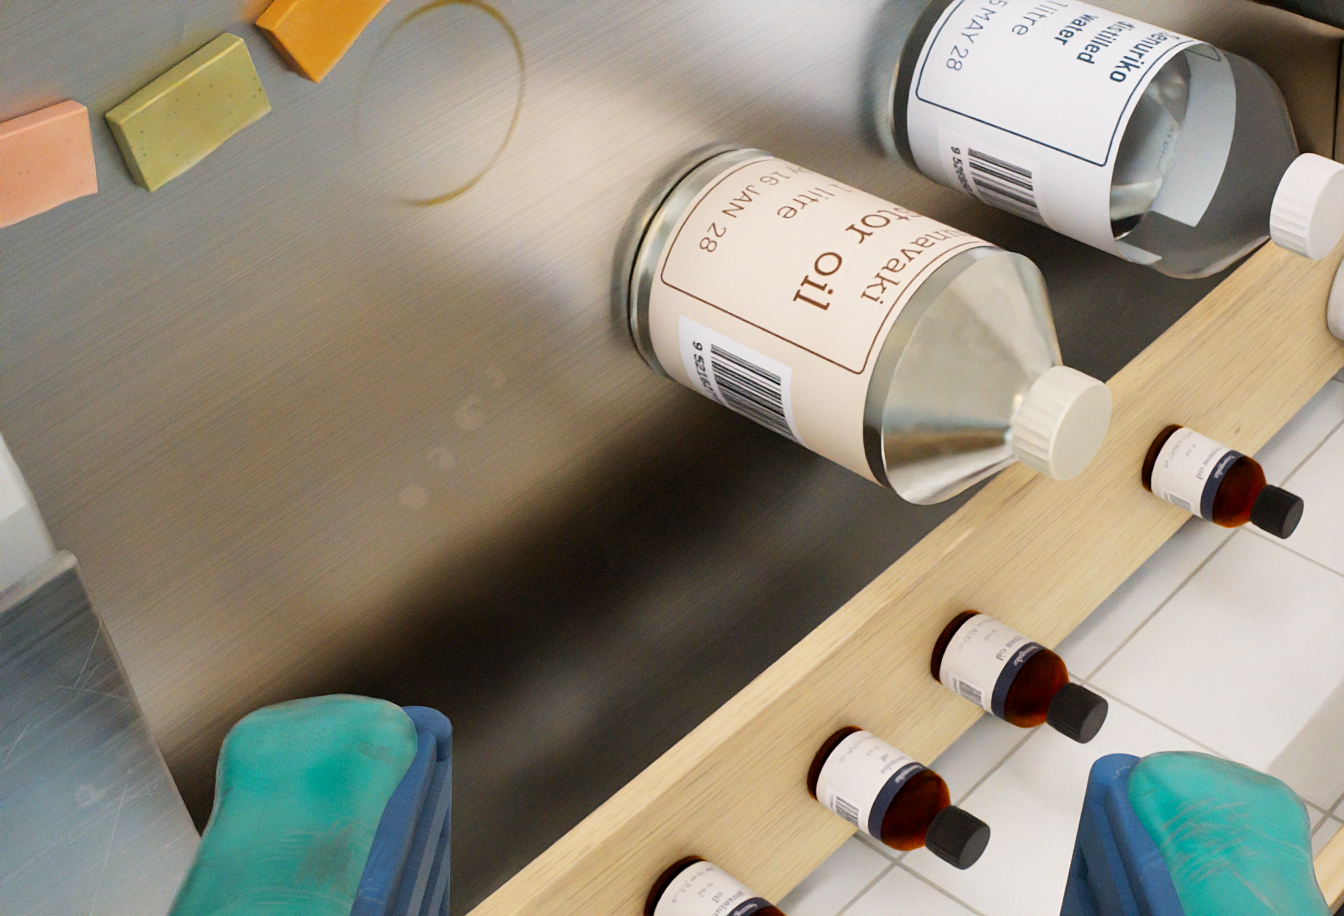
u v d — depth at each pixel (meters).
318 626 0.750
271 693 0.745
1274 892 0.104
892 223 0.754
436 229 0.712
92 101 0.584
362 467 0.733
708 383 0.796
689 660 0.940
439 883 0.116
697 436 0.874
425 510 0.768
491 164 0.718
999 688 0.872
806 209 0.767
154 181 0.601
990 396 0.721
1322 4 1.015
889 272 0.732
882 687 0.878
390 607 0.775
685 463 0.876
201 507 0.683
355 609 0.761
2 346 0.596
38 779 0.574
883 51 0.859
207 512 0.686
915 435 0.727
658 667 0.924
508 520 0.805
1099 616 1.035
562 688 0.877
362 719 0.113
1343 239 1.065
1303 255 0.786
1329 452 1.112
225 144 0.628
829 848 0.905
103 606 0.668
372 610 0.768
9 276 0.588
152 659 0.694
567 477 0.821
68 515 0.642
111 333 0.625
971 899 0.903
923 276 0.725
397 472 0.748
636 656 0.908
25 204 0.569
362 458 0.732
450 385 0.750
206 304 0.649
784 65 0.815
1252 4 1.092
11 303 0.592
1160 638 1.017
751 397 0.777
